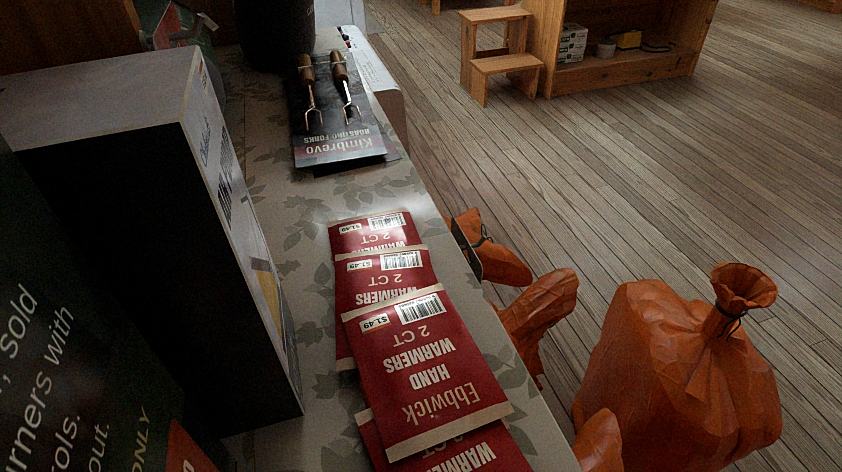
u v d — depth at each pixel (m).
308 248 0.420
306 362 0.327
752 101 2.627
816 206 1.864
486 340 0.337
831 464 1.084
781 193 1.938
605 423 0.716
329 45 0.847
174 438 0.194
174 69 0.191
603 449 0.674
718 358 0.764
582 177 2.068
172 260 0.190
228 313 0.219
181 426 0.205
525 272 1.010
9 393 0.106
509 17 2.513
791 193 1.937
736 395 0.732
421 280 0.368
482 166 2.159
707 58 3.158
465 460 0.259
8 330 0.111
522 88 2.783
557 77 2.647
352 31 1.737
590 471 0.652
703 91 2.740
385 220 0.438
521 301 0.798
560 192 1.985
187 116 0.164
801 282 1.546
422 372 0.296
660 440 0.807
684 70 2.904
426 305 0.339
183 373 0.236
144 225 0.176
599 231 1.783
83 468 0.127
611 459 0.662
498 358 0.325
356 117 0.581
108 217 0.169
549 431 0.284
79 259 0.152
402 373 0.295
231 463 0.263
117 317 0.170
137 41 0.236
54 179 0.154
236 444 0.282
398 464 0.259
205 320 0.217
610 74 2.748
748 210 1.856
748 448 0.710
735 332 0.786
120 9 0.224
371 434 0.274
